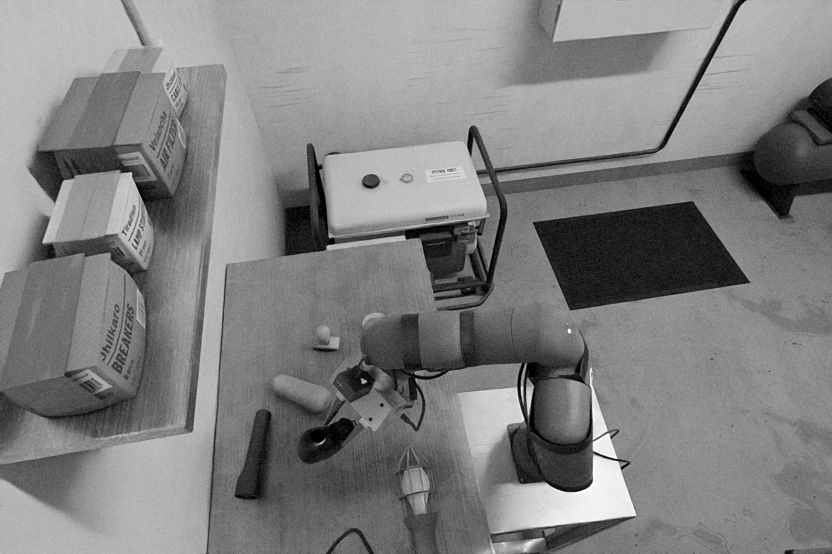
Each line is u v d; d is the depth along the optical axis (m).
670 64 2.106
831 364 2.023
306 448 0.772
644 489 1.733
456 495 0.934
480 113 2.141
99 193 0.517
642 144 2.478
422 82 1.965
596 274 2.286
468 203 1.773
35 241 0.543
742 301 2.206
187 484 0.844
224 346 1.120
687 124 2.418
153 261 0.551
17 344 0.399
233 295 1.203
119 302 0.448
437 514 0.878
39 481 0.496
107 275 0.442
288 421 1.017
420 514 0.855
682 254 2.360
